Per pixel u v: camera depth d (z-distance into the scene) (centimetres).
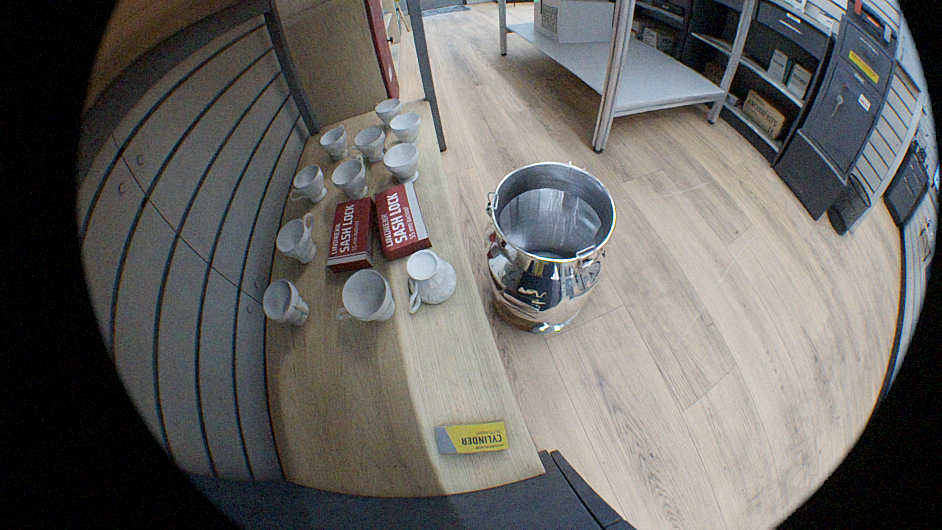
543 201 62.9
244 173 46.8
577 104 138.2
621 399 48.9
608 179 99.8
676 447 35.8
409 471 23.6
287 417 25.2
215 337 22.7
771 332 50.0
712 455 30.0
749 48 118.5
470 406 32.6
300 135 82.6
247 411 20.2
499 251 46.8
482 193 96.7
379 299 43.4
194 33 19.1
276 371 31.3
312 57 75.3
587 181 49.9
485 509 15.3
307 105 77.1
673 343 56.8
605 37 148.6
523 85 154.2
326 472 19.5
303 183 61.1
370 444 26.0
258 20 49.8
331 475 19.4
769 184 94.8
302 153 83.0
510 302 51.5
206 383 14.5
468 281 48.1
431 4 368.9
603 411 47.4
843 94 45.0
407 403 32.3
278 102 67.3
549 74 165.4
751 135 115.2
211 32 24.5
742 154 110.5
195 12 14.0
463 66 179.1
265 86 58.9
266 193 55.8
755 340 50.3
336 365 35.2
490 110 135.1
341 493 17.0
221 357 21.8
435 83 161.6
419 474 23.4
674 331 59.1
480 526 11.1
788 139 87.3
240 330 30.8
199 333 19.0
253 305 38.3
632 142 115.5
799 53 80.4
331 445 24.0
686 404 43.9
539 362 57.9
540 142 115.9
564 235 70.1
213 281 28.0
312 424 25.9
